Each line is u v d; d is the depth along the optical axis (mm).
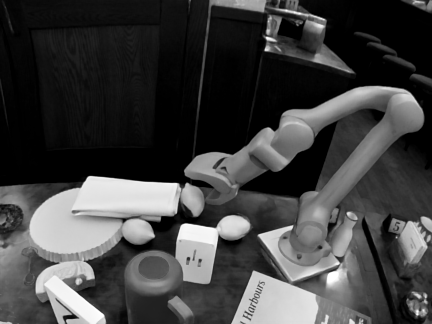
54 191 944
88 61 1284
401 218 937
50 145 1690
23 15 1059
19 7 1038
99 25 1120
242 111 1535
